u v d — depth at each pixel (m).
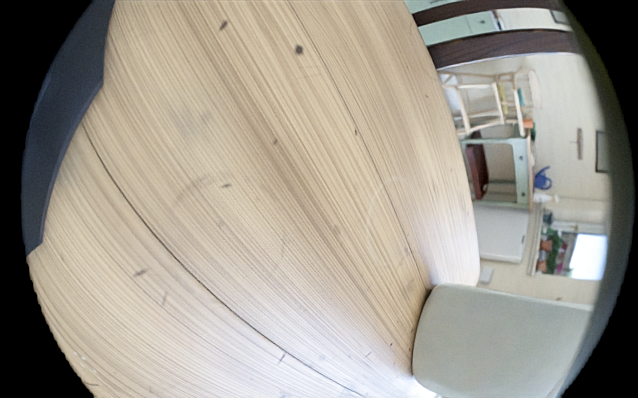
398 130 0.228
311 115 0.162
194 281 0.117
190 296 0.115
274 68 0.141
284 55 0.144
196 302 0.117
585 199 1.541
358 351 0.211
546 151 1.690
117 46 0.077
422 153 0.260
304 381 0.169
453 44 0.261
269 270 0.148
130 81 0.087
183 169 0.112
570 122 1.337
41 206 0.052
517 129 1.614
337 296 0.187
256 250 0.142
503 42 0.220
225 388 0.125
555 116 1.433
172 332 0.107
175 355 0.106
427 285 0.292
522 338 0.180
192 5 0.100
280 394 0.154
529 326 0.179
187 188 0.114
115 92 0.083
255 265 0.141
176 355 0.106
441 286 0.282
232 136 0.128
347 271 0.193
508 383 0.180
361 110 0.193
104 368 0.070
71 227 0.072
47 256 0.057
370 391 0.236
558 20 0.808
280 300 0.153
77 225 0.074
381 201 0.215
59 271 0.063
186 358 0.110
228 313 0.130
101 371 0.068
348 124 0.185
